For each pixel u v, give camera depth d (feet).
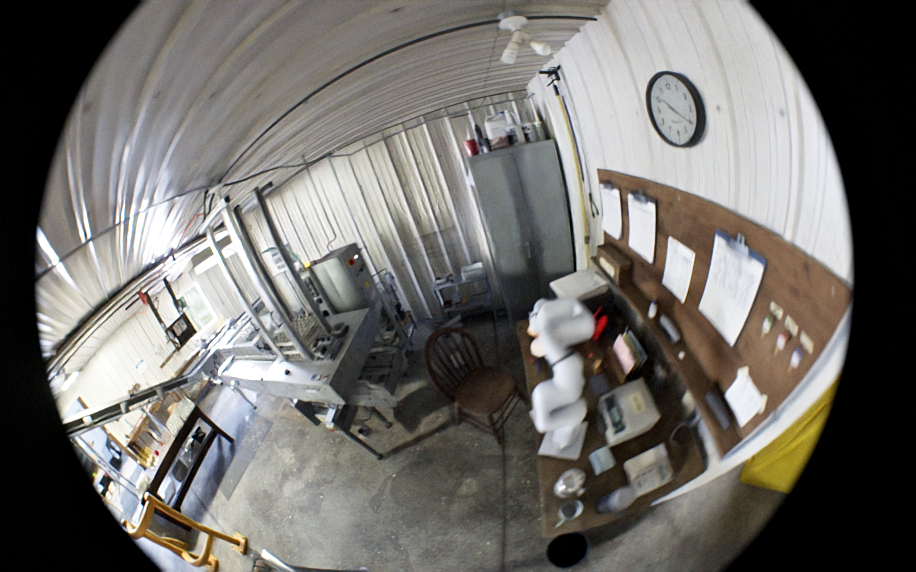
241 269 16.106
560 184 5.897
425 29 1.796
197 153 1.815
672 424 1.590
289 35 1.037
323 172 7.681
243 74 1.164
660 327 2.391
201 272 11.786
